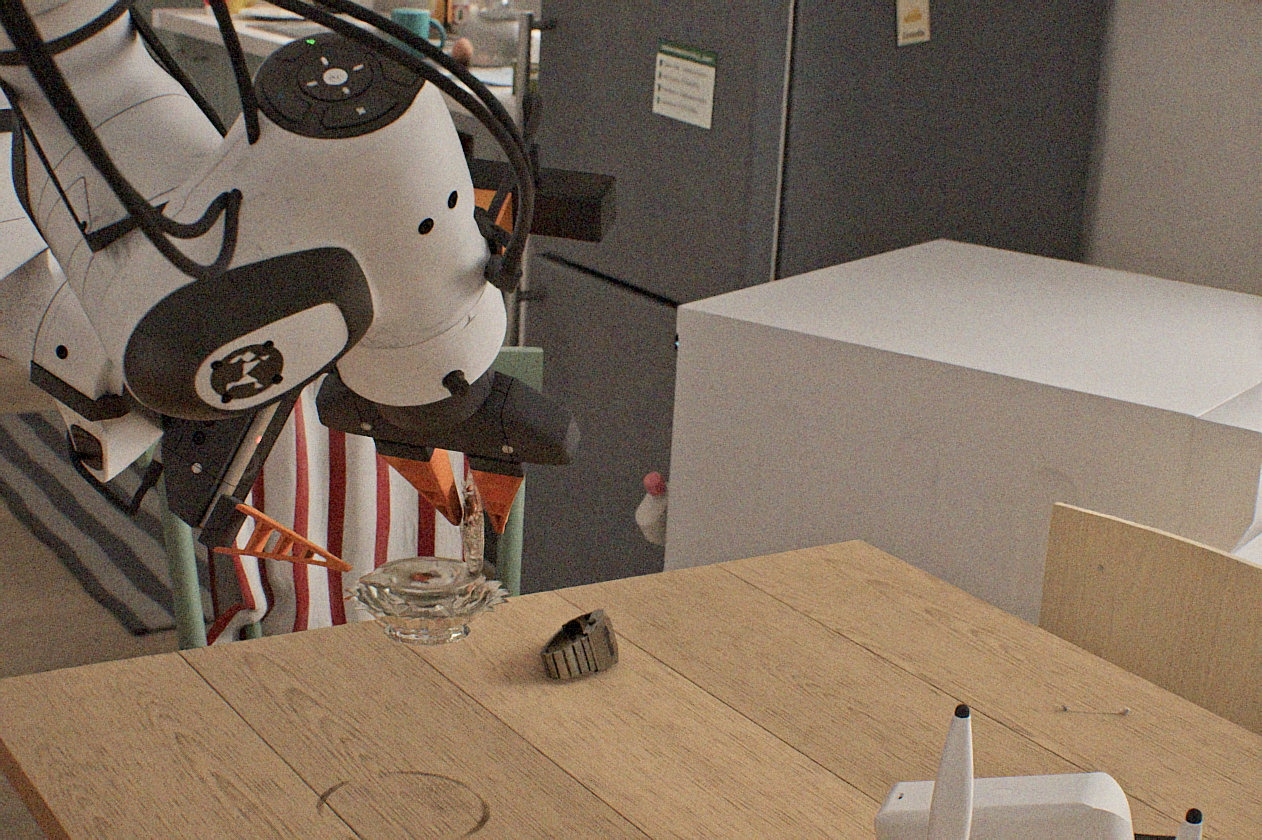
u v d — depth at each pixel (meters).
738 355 2.083
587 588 1.649
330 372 1.020
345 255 0.847
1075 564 1.722
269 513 1.834
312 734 1.347
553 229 1.046
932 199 2.935
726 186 2.793
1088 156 3.086
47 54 0.641
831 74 2.778
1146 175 3.041
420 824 1.232
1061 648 1.578
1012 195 3.019
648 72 2.932
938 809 1.042
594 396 3.150
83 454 1.195
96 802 1.230
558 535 3.290
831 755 1.365
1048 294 2.293
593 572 3.206
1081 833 1.128
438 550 1.910
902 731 1.409
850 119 2.816
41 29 0.681
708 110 2.808
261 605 1.815
